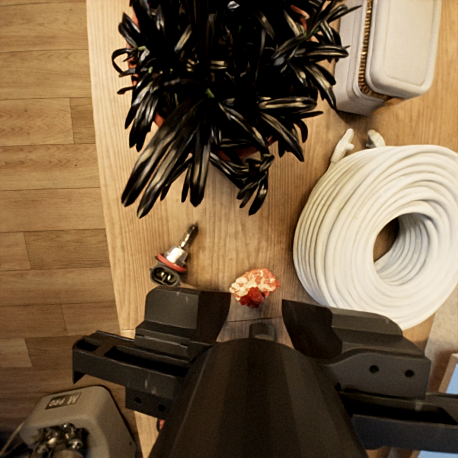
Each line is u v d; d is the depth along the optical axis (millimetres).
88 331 973
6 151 769
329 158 177
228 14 61
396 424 54
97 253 901
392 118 177
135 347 84
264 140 64
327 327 80
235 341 60
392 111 175
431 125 183
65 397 963
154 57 50
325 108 168
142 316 186
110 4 133
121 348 83
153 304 92
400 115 177
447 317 222
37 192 817
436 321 235
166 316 91
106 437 913
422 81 123
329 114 169
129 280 177
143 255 174
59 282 906
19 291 890
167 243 175
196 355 74
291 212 183
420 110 178
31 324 929
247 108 56
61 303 927
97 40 137
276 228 184
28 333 937
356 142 177
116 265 173
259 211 179
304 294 203
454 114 184
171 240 174
